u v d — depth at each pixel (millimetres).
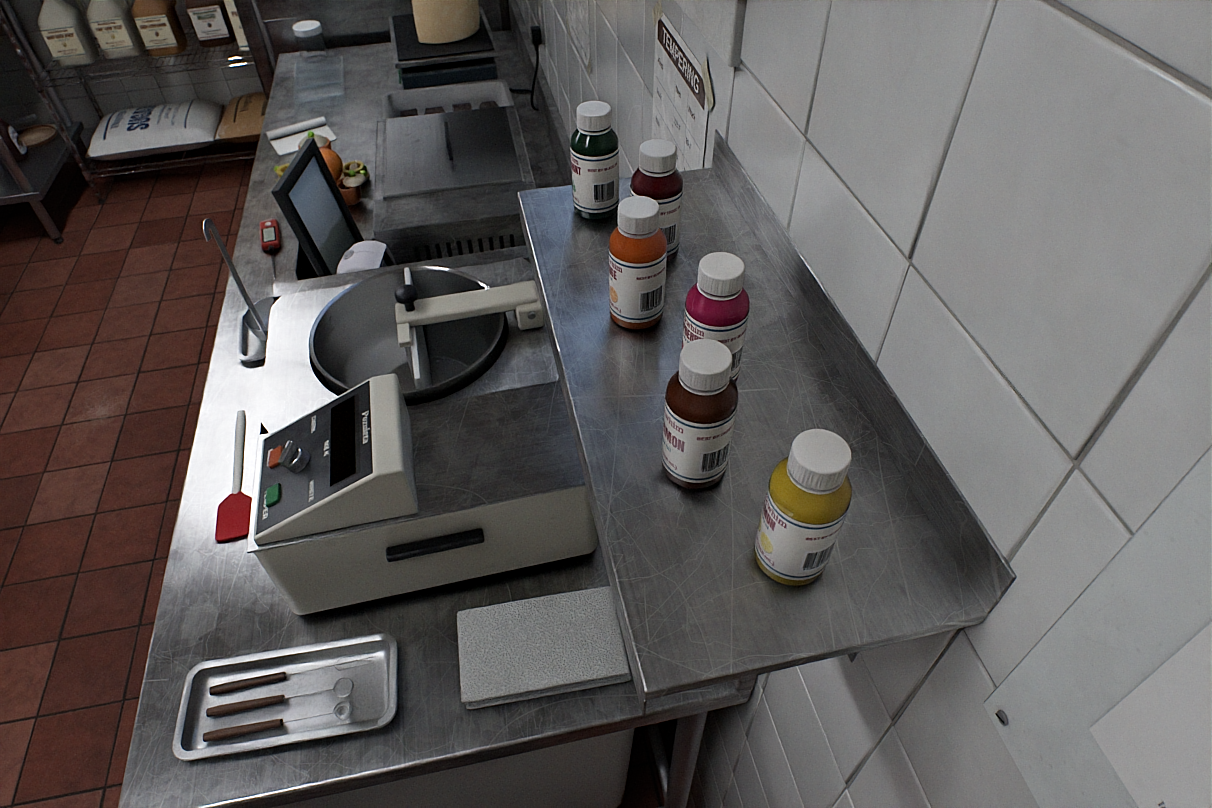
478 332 1232
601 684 921
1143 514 298
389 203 1423
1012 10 322
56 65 3366
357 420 898
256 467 946
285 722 889
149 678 936
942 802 498
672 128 863
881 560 438
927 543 445
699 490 474
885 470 483
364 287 1180
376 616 993
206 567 1047
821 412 519
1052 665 362
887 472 482
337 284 1204
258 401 1269
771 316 590
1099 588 323
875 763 596
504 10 2788
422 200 1429
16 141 3134
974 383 394
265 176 1785
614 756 1278
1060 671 357
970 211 374
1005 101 336
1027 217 335
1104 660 327
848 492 381
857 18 445
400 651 959
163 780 852
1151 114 265
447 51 1997
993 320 370
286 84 2142
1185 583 279
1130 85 271
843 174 494
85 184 3529
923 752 514
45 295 2940
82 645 1921
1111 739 328
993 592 403
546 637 945
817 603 419
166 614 997
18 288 2977
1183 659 283
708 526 456
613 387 538
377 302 1208
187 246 3155
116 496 2251
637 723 915
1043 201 324
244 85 3610
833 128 497
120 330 2784
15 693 1832
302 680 932
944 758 487
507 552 986
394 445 857
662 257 539
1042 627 370
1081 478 330
